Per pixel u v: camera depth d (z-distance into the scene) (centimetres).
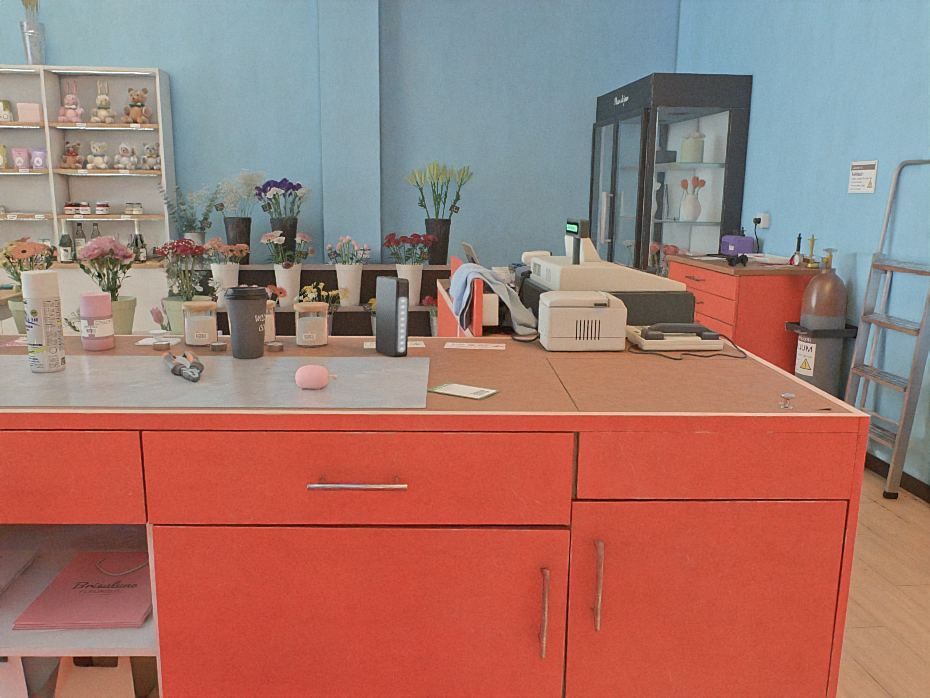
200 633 140.1
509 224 618.8
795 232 433.8
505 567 138.6
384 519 136.3
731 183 493.1
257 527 136.2
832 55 396.6
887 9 353.2
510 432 133.8
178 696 142.6
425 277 584.6
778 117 451.1
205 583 138.2
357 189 587.4
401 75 588.2
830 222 399.8
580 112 606.5
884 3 355.3
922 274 319.5
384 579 138.6
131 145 578.8
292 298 560.5
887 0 353.2
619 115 531.9
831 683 144.5
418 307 566.0
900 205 345.7
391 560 137.9
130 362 169.0
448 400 141.3
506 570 138.7
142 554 177.2
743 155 490.3
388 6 577.5
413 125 596.4
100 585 163.2
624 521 137.2
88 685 152.5
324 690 142.9
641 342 187.3
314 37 576.9
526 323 213.8
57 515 135.1
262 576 138.1
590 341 184.8
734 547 138.6
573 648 142.1
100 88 557.6
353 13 562.2
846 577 140.2
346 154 581.5
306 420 132.4
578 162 614.2
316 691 142.9
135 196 586.3
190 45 569.8
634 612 140.8
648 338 186.8
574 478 137.6
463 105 597.0
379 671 142.3
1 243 583.8
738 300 398.3
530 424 133.3
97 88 557.2
